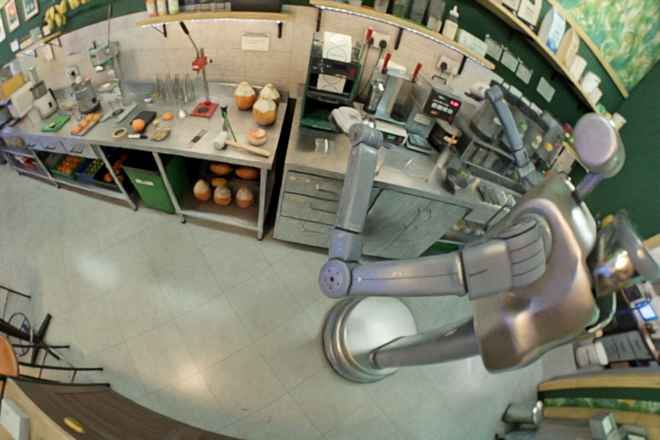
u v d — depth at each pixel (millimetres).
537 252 174
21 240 1610
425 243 1278
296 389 1078
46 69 1557
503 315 269
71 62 1491
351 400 998
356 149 625
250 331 1325
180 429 755
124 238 1732
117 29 1245
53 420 294
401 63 1082
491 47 708
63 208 1902
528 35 383
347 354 1004
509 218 309
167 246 1707
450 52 894
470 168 952
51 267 1488
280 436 872
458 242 1235
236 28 1178
